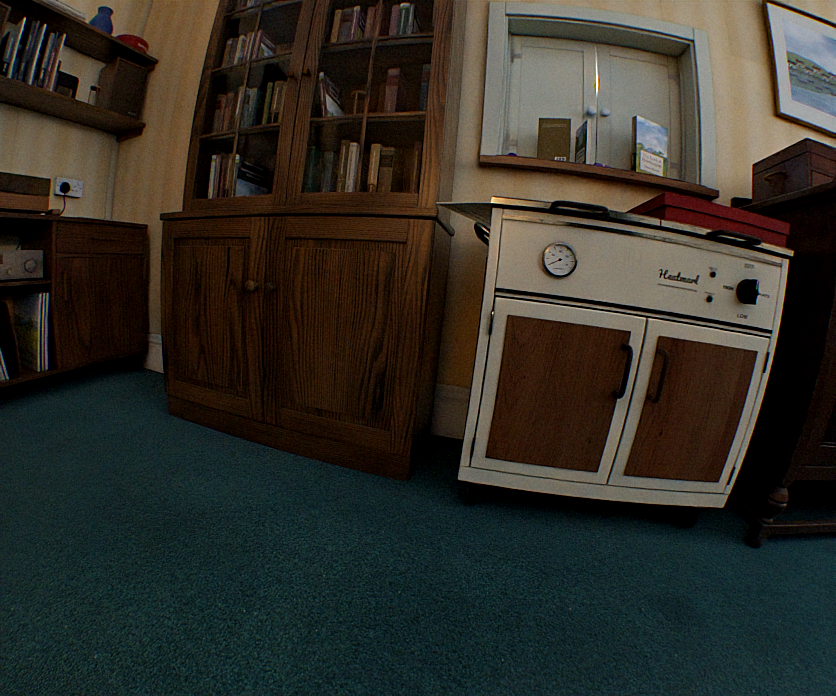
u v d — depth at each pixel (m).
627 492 0.699
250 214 0.913
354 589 0.561
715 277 0.584
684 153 0.981
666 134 0.950
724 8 0.740
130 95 1.273
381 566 0.627
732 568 0.556
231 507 0.735
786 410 0.609
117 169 1.490
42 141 1.052
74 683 0.251
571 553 0.676
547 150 1.051
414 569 0.627
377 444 0.939
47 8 0.704
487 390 0.737
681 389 0.632
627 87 1.001
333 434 0.967
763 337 0.571
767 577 0.500
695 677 0.335
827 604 0.374
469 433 0.764
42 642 0.281
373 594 0.555
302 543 0.663
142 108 1.393
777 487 0.583
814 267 0.544
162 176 1.414
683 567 0.591
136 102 1.317
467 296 1.180
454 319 1.203
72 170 1.251
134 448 0.883
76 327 1.148
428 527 0.761
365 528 0.738
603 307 0.655
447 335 1.218
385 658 0.427
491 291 0.704
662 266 0.611
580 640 0.453
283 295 0.941
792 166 0.592
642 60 0.959
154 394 1.295
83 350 1.191
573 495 0.731
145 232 1.427
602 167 0.963
